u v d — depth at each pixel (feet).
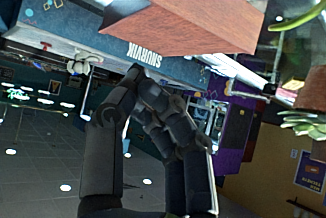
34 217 9.101
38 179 12.471
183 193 0.487
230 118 11.096
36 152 16.543
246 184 16.203
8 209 9.141
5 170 12.452
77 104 41.716
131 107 0.485
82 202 0.345
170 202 0.481
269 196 14.909
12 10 4.938
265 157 15.600
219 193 17.615
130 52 5.808
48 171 13.854
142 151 25.320
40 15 4.303
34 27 4.270
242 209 15.599
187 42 0.816
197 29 0.646
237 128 11.735
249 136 14.257
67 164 15.818
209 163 0.474
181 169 0.519
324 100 0.993
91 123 0.418
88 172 0.364
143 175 17.582
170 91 23.966
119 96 0.471
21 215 8.996
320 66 1.066
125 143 6.179
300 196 13.603
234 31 0.681
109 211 0.322
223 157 11.284
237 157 12.292
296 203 13.488
